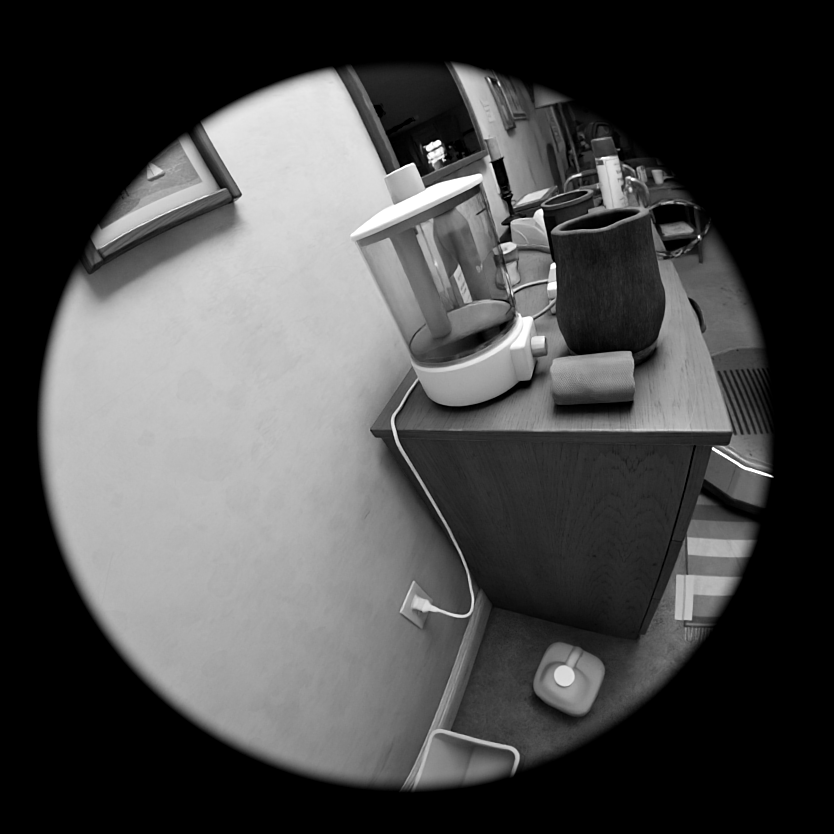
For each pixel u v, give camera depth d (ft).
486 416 1.406
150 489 0.953
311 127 1.439
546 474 1.446
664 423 1.000
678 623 2.470
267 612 1.288
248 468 1.242
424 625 2.323
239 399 1.213
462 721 2.665
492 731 2.506
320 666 1.508
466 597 2.935
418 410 1.660
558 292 1.241
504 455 1.474
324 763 1.471
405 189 1.088
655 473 1.167
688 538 2.941
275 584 1.327
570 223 1.177
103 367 0.841
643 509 1.336
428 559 2.365
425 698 2.347
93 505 0.814
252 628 1.226
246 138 1.162
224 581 1.145
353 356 1.725
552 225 2.004
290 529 1.398
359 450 1.762
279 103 1.264
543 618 3.028
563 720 2.343
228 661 1.128
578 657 2.147
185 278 1.031
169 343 1.001
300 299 1.441
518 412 1.341
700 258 6.281
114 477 0.868
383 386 1.934
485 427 1.358
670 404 1.040
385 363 1.951
